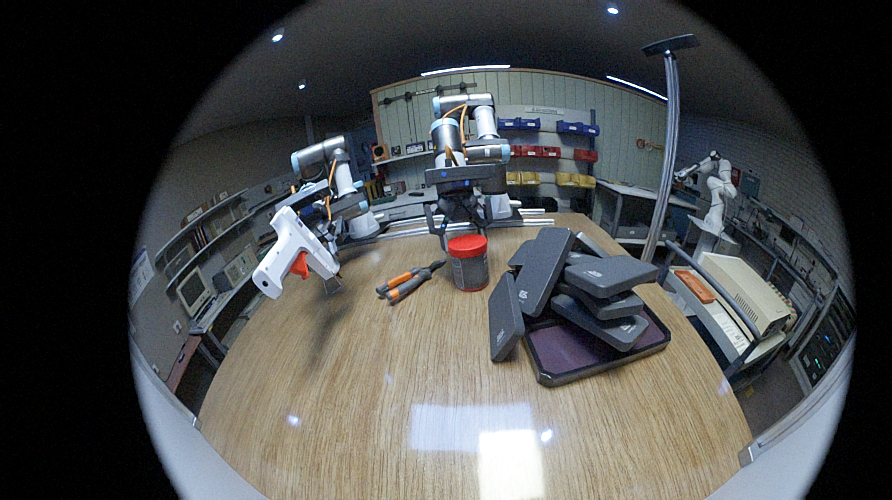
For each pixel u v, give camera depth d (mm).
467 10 469
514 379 289
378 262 580
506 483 188
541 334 326
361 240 685
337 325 387
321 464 185
